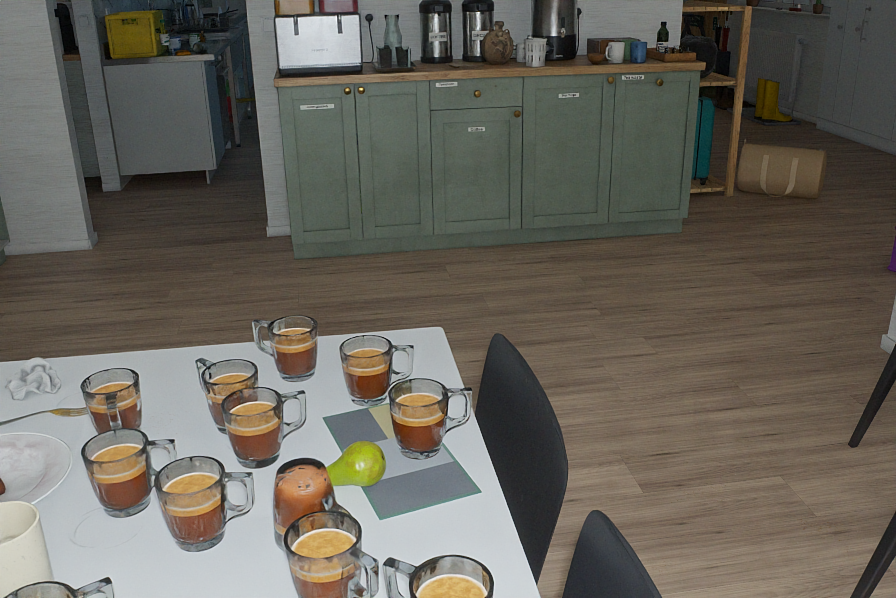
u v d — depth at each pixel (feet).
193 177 18.907
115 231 15.159
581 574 3.019
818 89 23.284
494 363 4.363
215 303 11.799
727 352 9.996
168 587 2.895
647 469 7.752
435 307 11.493
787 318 10.888
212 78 18.480
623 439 8.248
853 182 17.351
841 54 21.354
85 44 16.764
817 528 6.867
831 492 7.326
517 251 13.608
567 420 8.615
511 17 13.852
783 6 25.206
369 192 13.017
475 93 12.574
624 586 2.734
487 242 13.854
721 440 8.181
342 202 13.039
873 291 11.694
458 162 13.079
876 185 17.102
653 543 6.763
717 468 7.734
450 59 13.438
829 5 23.129
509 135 13.037
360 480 3.334
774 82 23.033
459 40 13.868
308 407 4.073
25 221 13.891
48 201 13.826
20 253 14.045
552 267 12.873
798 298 11.514
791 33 23.984
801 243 13.710
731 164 16.199
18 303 11.962
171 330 10.953
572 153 13.309
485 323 10.954
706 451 8.006
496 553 3.039
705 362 9.764
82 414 4.022
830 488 7.382
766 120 23.466
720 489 7.425
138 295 12.152
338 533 2.820
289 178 12.738
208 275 12.874
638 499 7.324
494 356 4.365
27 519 2.873
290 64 12.476
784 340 10.268
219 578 2.937
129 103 17.349
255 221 15.525
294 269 13.038
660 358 9.890
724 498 7.299
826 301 11.392
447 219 13.413
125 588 2.891
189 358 4.607
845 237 13.962
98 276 12.947
